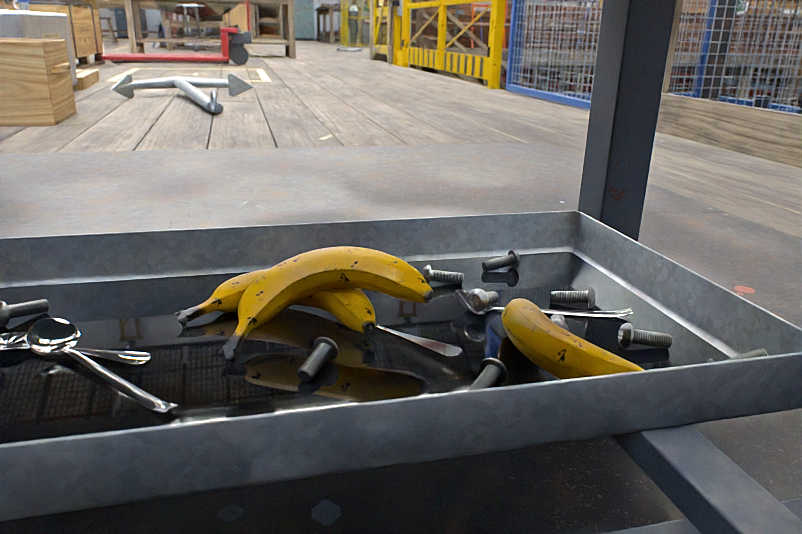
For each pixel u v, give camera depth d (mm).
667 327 569
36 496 331
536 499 544
